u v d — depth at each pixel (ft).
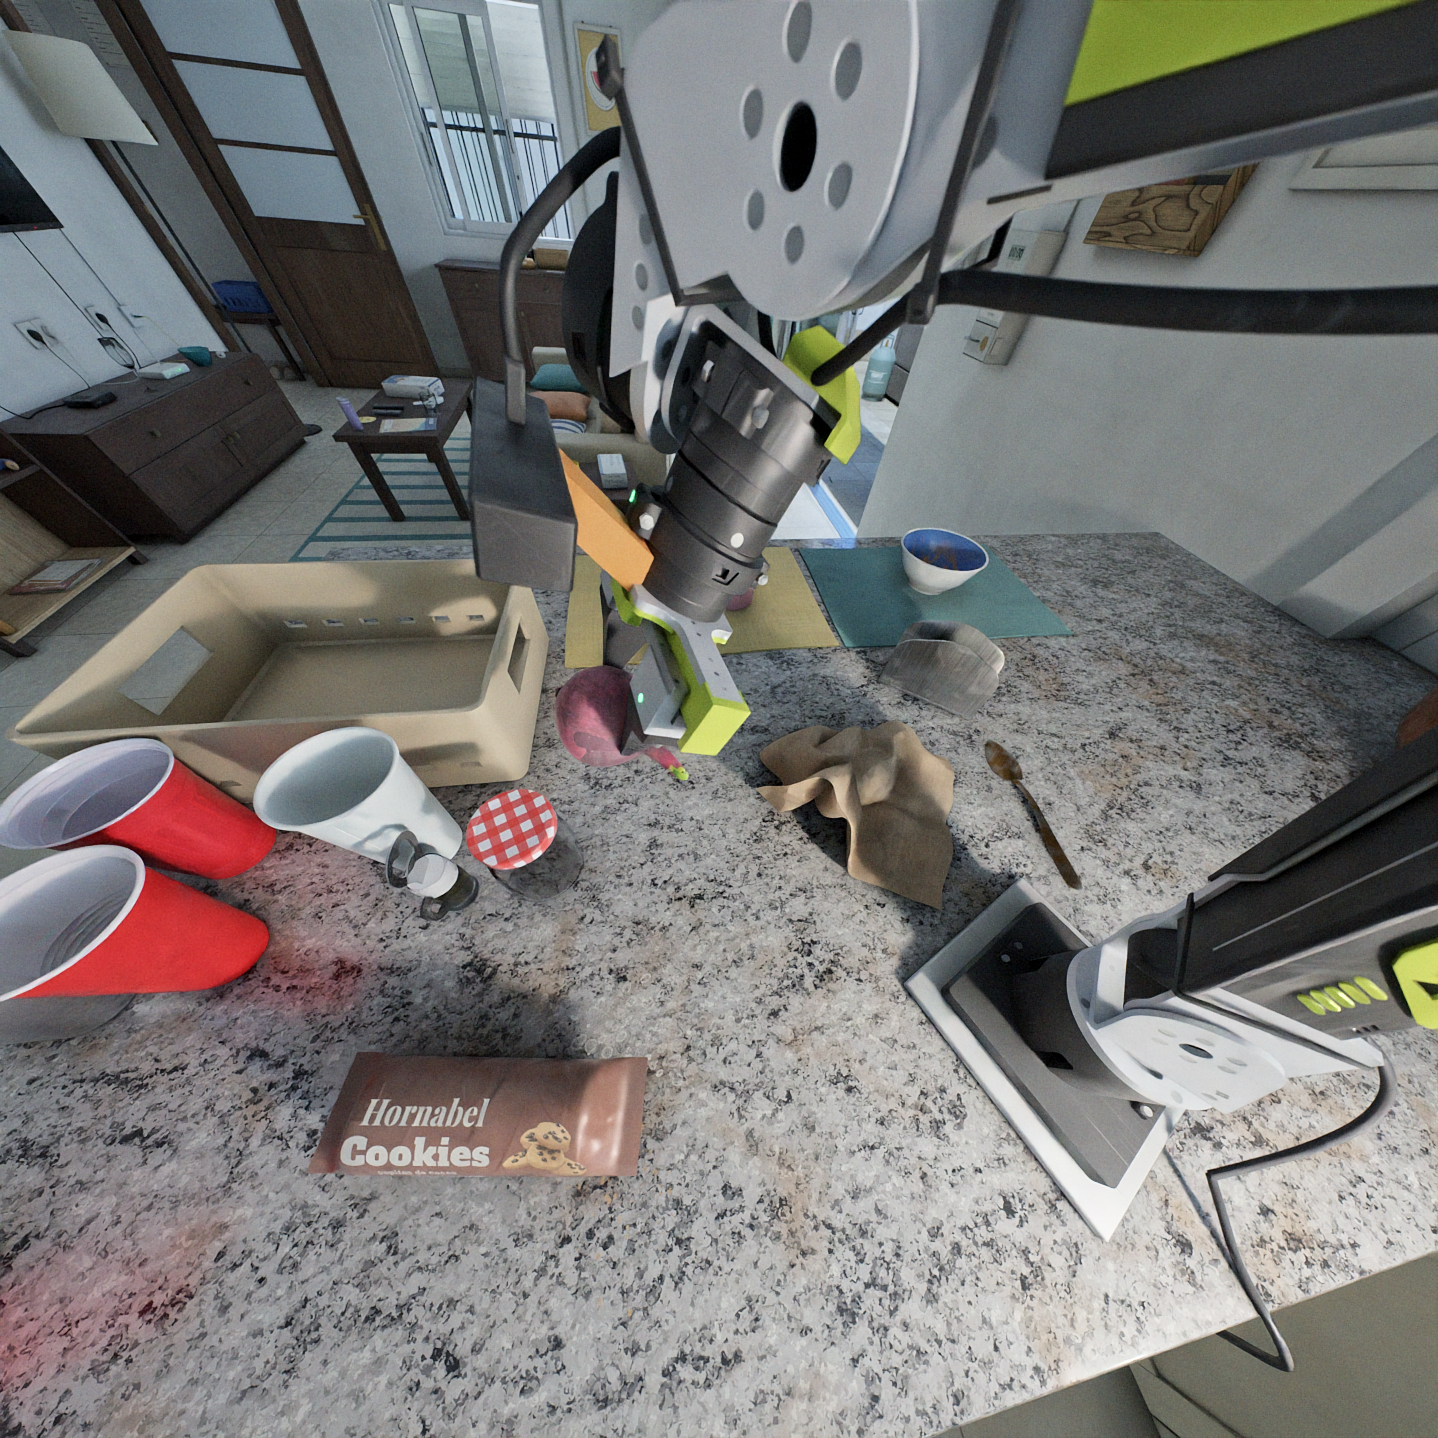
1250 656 2.190
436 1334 0.759
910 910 1.277
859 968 1.170
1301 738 1.841
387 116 10.108
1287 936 0.512
